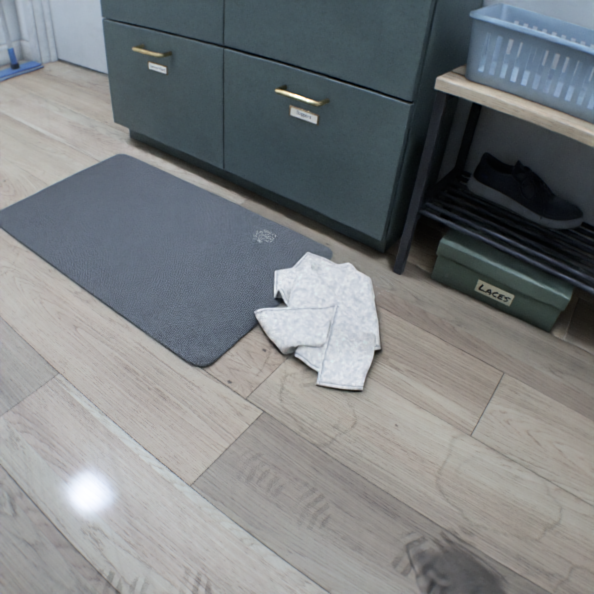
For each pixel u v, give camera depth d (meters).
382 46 0.870
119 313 0.978
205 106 1.222
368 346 0.938
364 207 1.096
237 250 1.152
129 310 0.985
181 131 1.326
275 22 0.973
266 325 0.952
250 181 1.342
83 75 2.003
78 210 1.229
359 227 1.135
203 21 1.079
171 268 1.088
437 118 0.886
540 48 0.742
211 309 1.005
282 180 1.201
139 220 1.214
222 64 1.117
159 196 1.300
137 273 1.070
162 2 1.118
